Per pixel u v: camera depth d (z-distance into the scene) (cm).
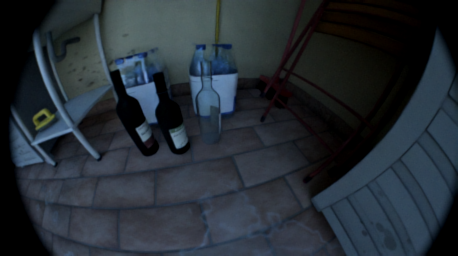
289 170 37.9
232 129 51.2
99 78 42.8
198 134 47.6
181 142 36.3
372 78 31.3
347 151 45.1
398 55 11.5
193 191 30.9
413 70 8.4
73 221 12.3
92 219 16.5
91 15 16.6
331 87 52.5
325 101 58.2
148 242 18.3
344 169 37.9
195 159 39.0
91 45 29.2
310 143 47.8
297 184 34.2
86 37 24.6
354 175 15.8
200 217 25.9
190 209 27.1
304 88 70.5
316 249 19.2
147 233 20.0
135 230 19.5
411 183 6.2
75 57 26.8
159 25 40.8
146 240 18.5
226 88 45.0
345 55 39.4
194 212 26.6
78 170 25.6
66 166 24.2
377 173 11.7
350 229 15.0
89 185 23.7
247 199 30.5
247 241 22.2
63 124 19.3
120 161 33.8
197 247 20.2
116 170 30.9
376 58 26.6
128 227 19.5
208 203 28.8
